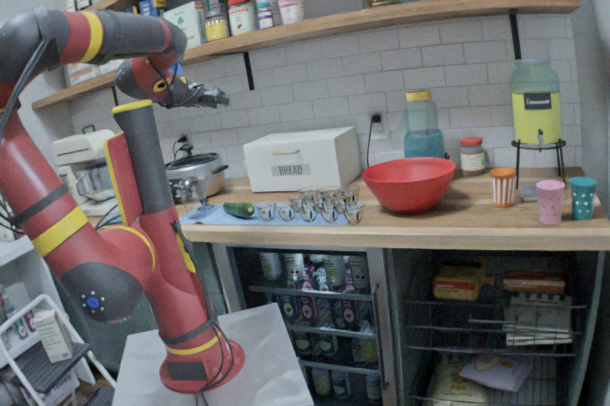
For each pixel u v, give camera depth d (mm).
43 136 2206
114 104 2192
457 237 1053
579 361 1109
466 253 1691
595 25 1204
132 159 812
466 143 1453
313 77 1704
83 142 1715
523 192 1207
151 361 1040
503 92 1432
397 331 1286
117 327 1887
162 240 864
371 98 1640
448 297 1507
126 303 708
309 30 1367
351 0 1542
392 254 1207
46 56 535
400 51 1532
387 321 1267
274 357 1000
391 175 1372
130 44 706
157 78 927
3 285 1840
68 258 644
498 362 1480
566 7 1041
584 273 1170
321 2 1590
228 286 1479
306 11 1626
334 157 1522
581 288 1212
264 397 869
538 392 1462
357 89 1650
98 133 1754
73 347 1629
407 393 1410
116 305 693
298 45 1681
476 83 1461
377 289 1244
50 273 1997
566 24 1247
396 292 1247
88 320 1990
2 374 1785
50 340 1504
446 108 1538
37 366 1500
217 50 1527
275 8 1579
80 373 2135
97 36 622
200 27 1575
